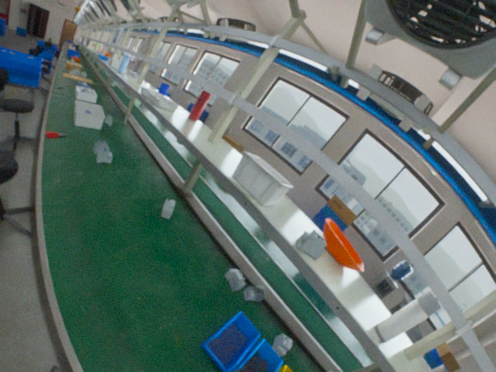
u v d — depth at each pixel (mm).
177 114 937
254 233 1174
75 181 573
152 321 450
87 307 358
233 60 4181
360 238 3287
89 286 395
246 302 717
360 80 422
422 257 422
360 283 684
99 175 685
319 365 669
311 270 472
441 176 732
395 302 2986
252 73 637
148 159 1044
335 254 649
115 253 515
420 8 147
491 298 294
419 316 362
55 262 363
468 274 2096
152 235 666
